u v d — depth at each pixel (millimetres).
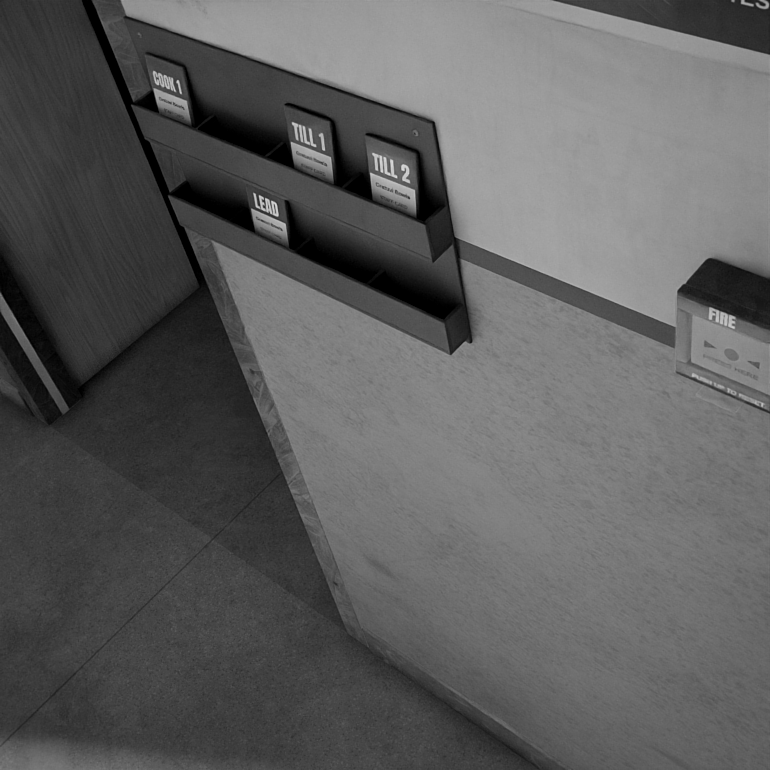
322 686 2033
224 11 1001
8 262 2378
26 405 2605
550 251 920
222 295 1425
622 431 1027
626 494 1097
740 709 1242
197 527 2328
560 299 955
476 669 1747
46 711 2099
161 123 1149
